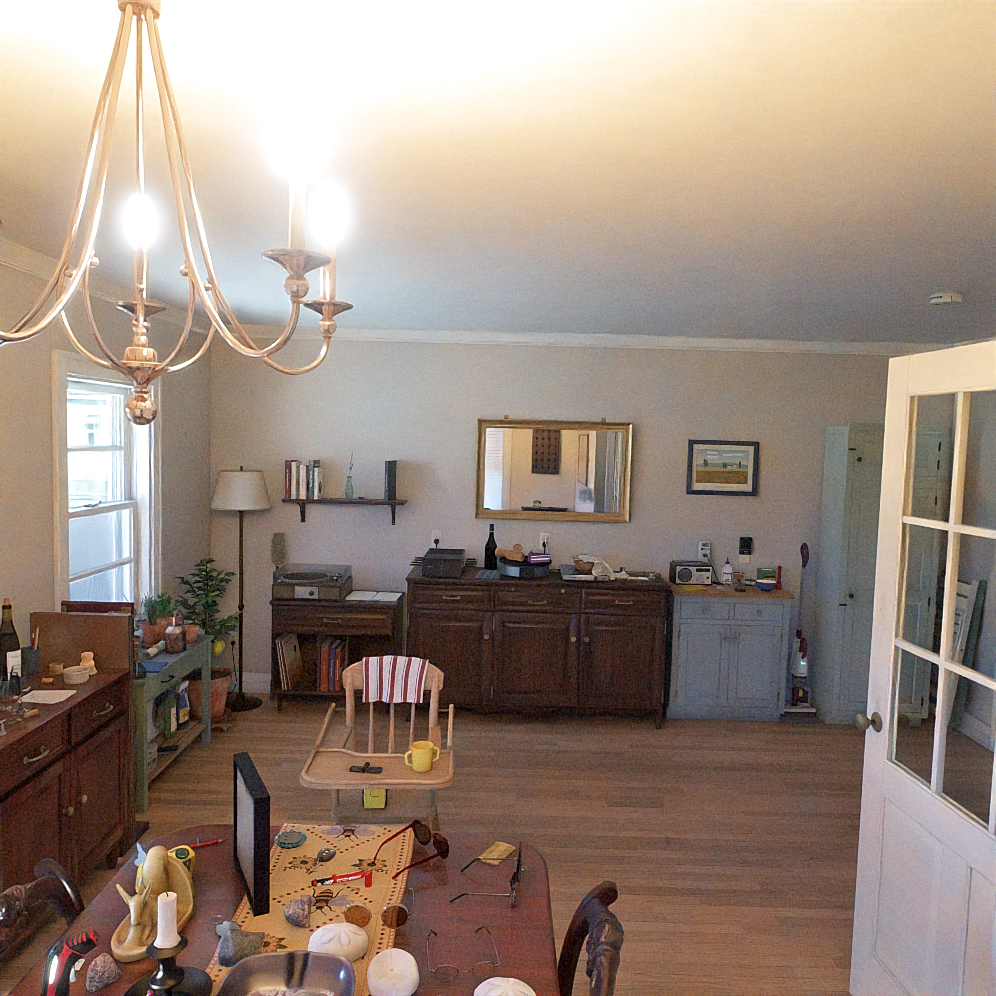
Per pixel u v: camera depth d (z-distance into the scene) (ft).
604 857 10.976
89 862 9.467
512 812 12.221
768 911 9.811
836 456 16.393
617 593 15.642
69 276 3.169
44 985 4.314
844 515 15.965
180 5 4.222
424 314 14.701
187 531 16.057
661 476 17.167
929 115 5.343
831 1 4.011
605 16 4.213
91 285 11.916
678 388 17.028
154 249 9.991
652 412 17.068
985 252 8.969
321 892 5.628
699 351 16.969
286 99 5.377
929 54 4.520
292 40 4.565
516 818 12.032
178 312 14.903
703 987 8.406
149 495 14.305
